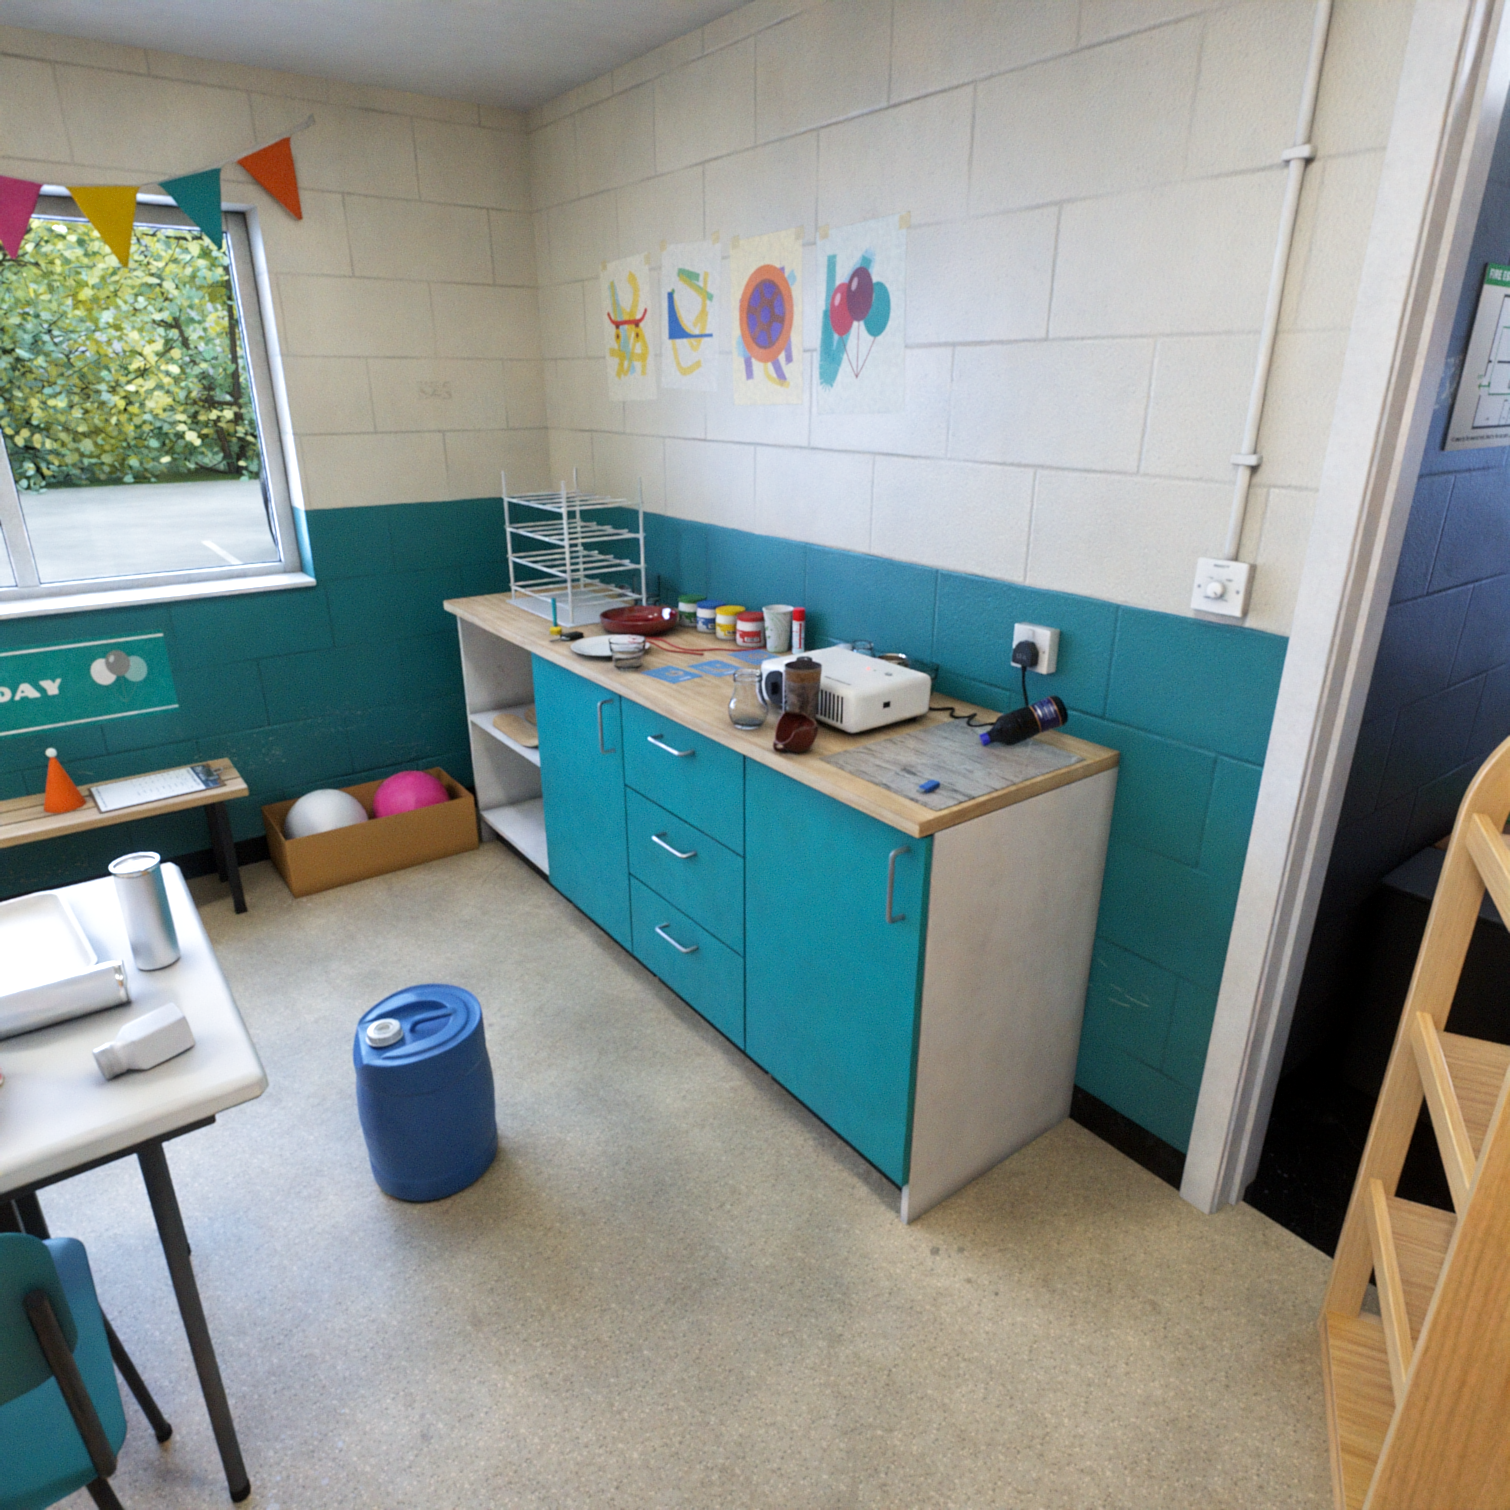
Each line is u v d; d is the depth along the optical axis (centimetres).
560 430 340.8
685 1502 141.9
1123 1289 175.3
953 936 170.4
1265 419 152.8
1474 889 135.7
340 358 302.4
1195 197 154.3
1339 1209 192.4
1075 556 185.4
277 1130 212.2
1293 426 149.7
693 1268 179.3
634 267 283.1
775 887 197.0
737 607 268.3
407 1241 184.9
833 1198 194.8
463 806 332.3
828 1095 197.4
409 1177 190.4
